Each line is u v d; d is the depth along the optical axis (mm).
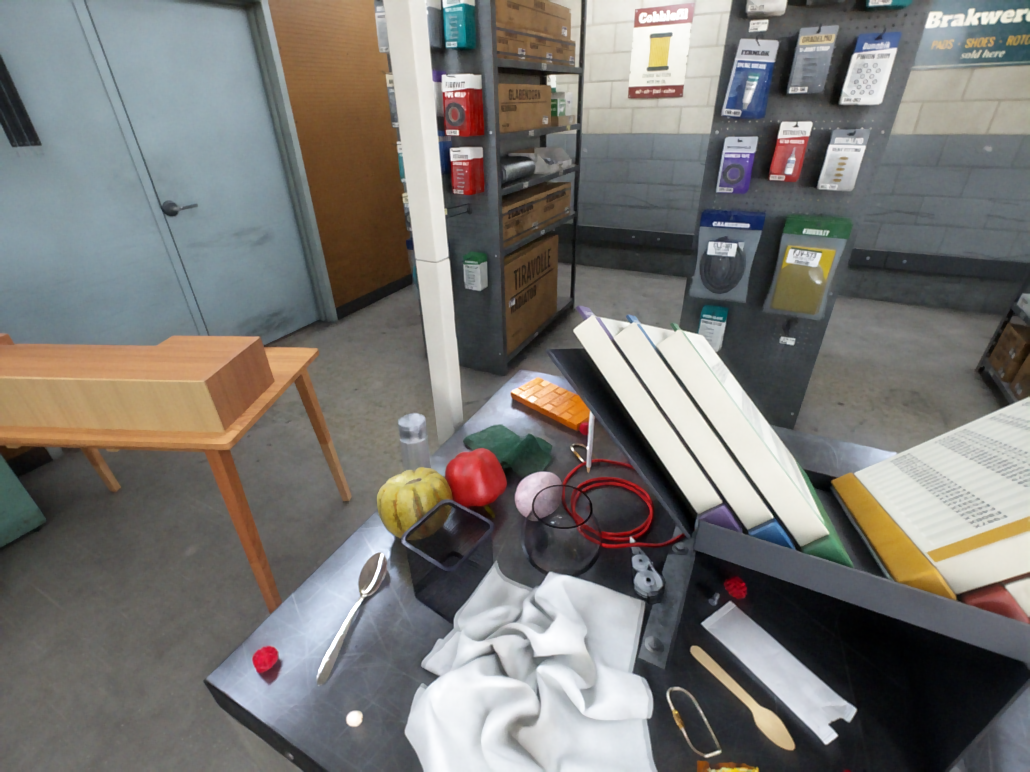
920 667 451
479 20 2151
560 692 463
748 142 1834
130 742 1320
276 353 1698
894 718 442
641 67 4001
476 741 422
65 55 2226
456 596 563
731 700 459
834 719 438
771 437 529
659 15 3789
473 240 2685
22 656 1538
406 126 623
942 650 422
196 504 2112
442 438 875
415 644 514
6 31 2048
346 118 3558
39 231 2273
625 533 632
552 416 861
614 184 4527
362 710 459
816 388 2812
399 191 4220
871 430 2450
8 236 2183
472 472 645
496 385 2934
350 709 460
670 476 485
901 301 3911
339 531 1957
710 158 2008
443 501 566
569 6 4046
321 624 537
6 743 1326
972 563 347
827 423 2512
